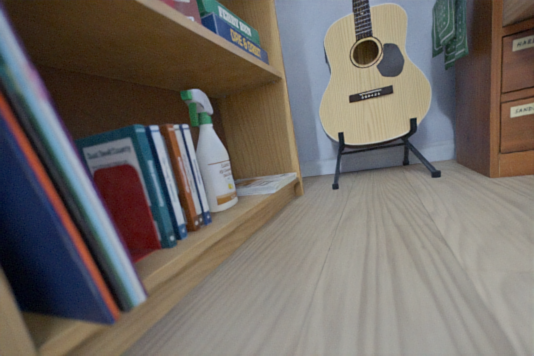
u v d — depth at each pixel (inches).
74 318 9.32
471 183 26.76
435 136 42.18
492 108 25.78
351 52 36.03
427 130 42.37
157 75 23.12
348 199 28.85
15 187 7.42
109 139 14.30
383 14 34.87
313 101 47.95
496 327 9.32
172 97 28.35
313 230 21.24
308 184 42.59
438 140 42.17
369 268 14.17
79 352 9.89
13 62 6.97
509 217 17.65
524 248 13.81
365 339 9.62
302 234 20.79
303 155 51.42
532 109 24.76
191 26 16.20
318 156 50.29
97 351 10.45
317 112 48.19
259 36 31.77
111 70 20.45
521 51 24.07
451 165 37.12
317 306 11.81
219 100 36.18
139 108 24.32
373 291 12.20
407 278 12.77
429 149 42.55
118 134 13.94
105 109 21.37
